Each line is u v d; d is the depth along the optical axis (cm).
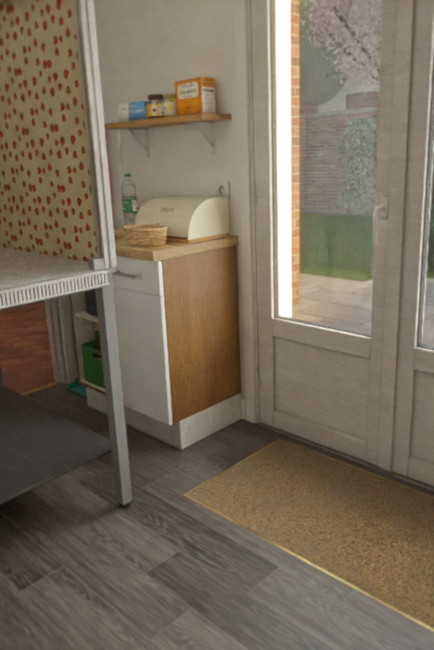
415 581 173.5
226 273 258.6
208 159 262.8
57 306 325.4
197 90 240.5
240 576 178.4
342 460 242.5
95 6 293.6
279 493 221.0
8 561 189.5
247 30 232.0
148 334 244.5
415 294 207.0
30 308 516.0
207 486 227.7
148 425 270.8
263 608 165.6
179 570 182.1
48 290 172.7
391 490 219.9
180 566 183.9
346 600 167.2
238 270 265.3
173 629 159.5
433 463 219.1
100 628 160.9
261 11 225.5
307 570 179.8
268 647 152.4
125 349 259.2
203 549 191.4
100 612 166.6
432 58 185.6
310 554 186.9
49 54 191.4
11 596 174.2
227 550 190.4
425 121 190.8
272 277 253.0
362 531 197.1
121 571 182.8
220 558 186.8
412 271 205.8
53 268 193.7
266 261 252.3
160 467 242.9
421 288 206.8
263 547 191.1
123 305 252.6
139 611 166.4
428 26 183.4
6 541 199.6
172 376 245.0
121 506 215.3
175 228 247.3
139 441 265.9
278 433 268.0
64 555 191.3
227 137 252.0
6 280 177.1
